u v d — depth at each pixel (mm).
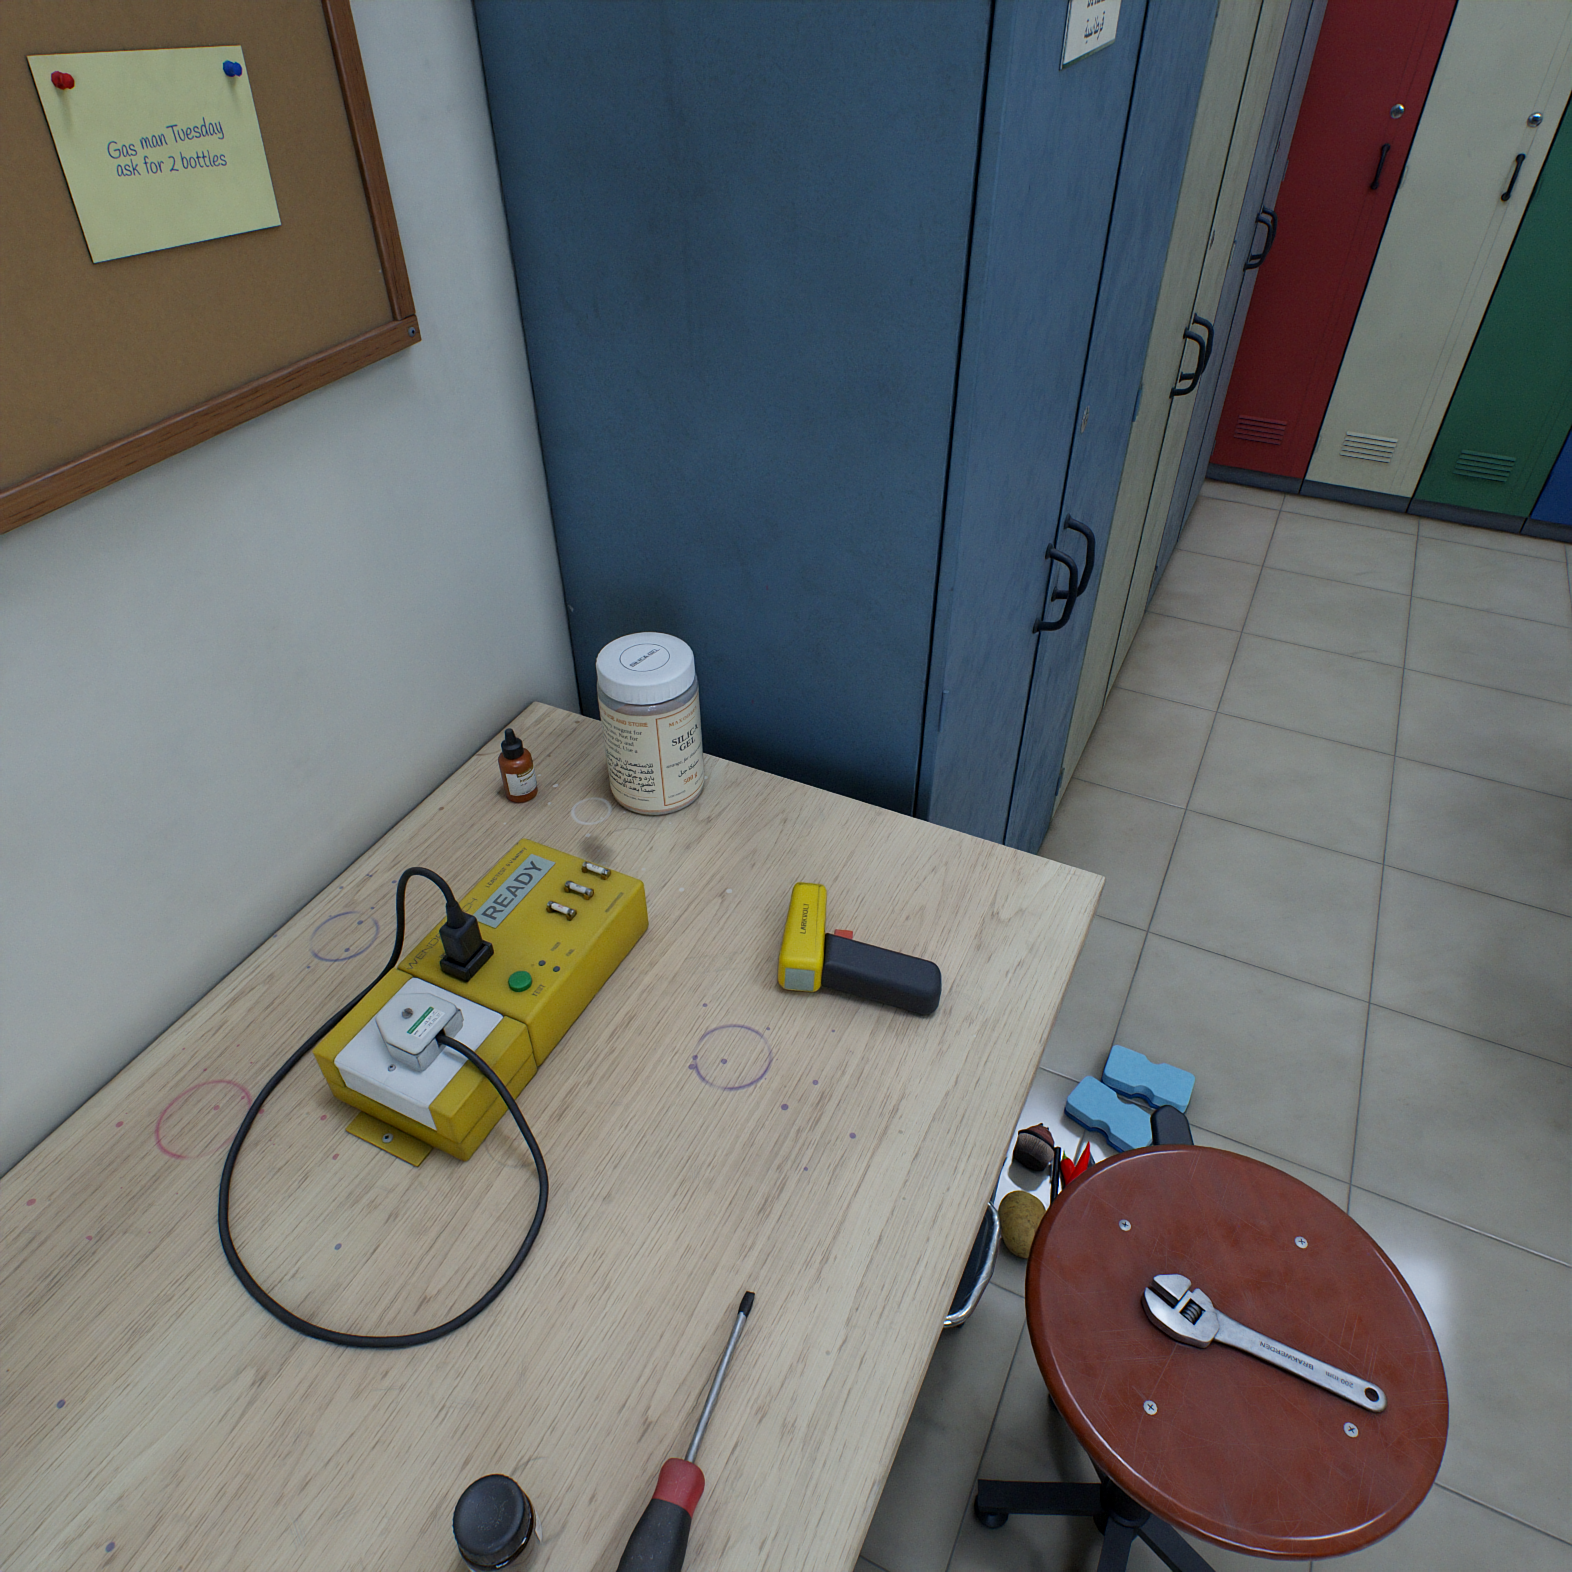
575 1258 747
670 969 941
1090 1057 1918
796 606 1100
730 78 830
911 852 1048
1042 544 1340
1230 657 2864
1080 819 2390
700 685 1226
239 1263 741
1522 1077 1878
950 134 786
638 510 1118
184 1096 848
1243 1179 1113
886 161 816
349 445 902
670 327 978
